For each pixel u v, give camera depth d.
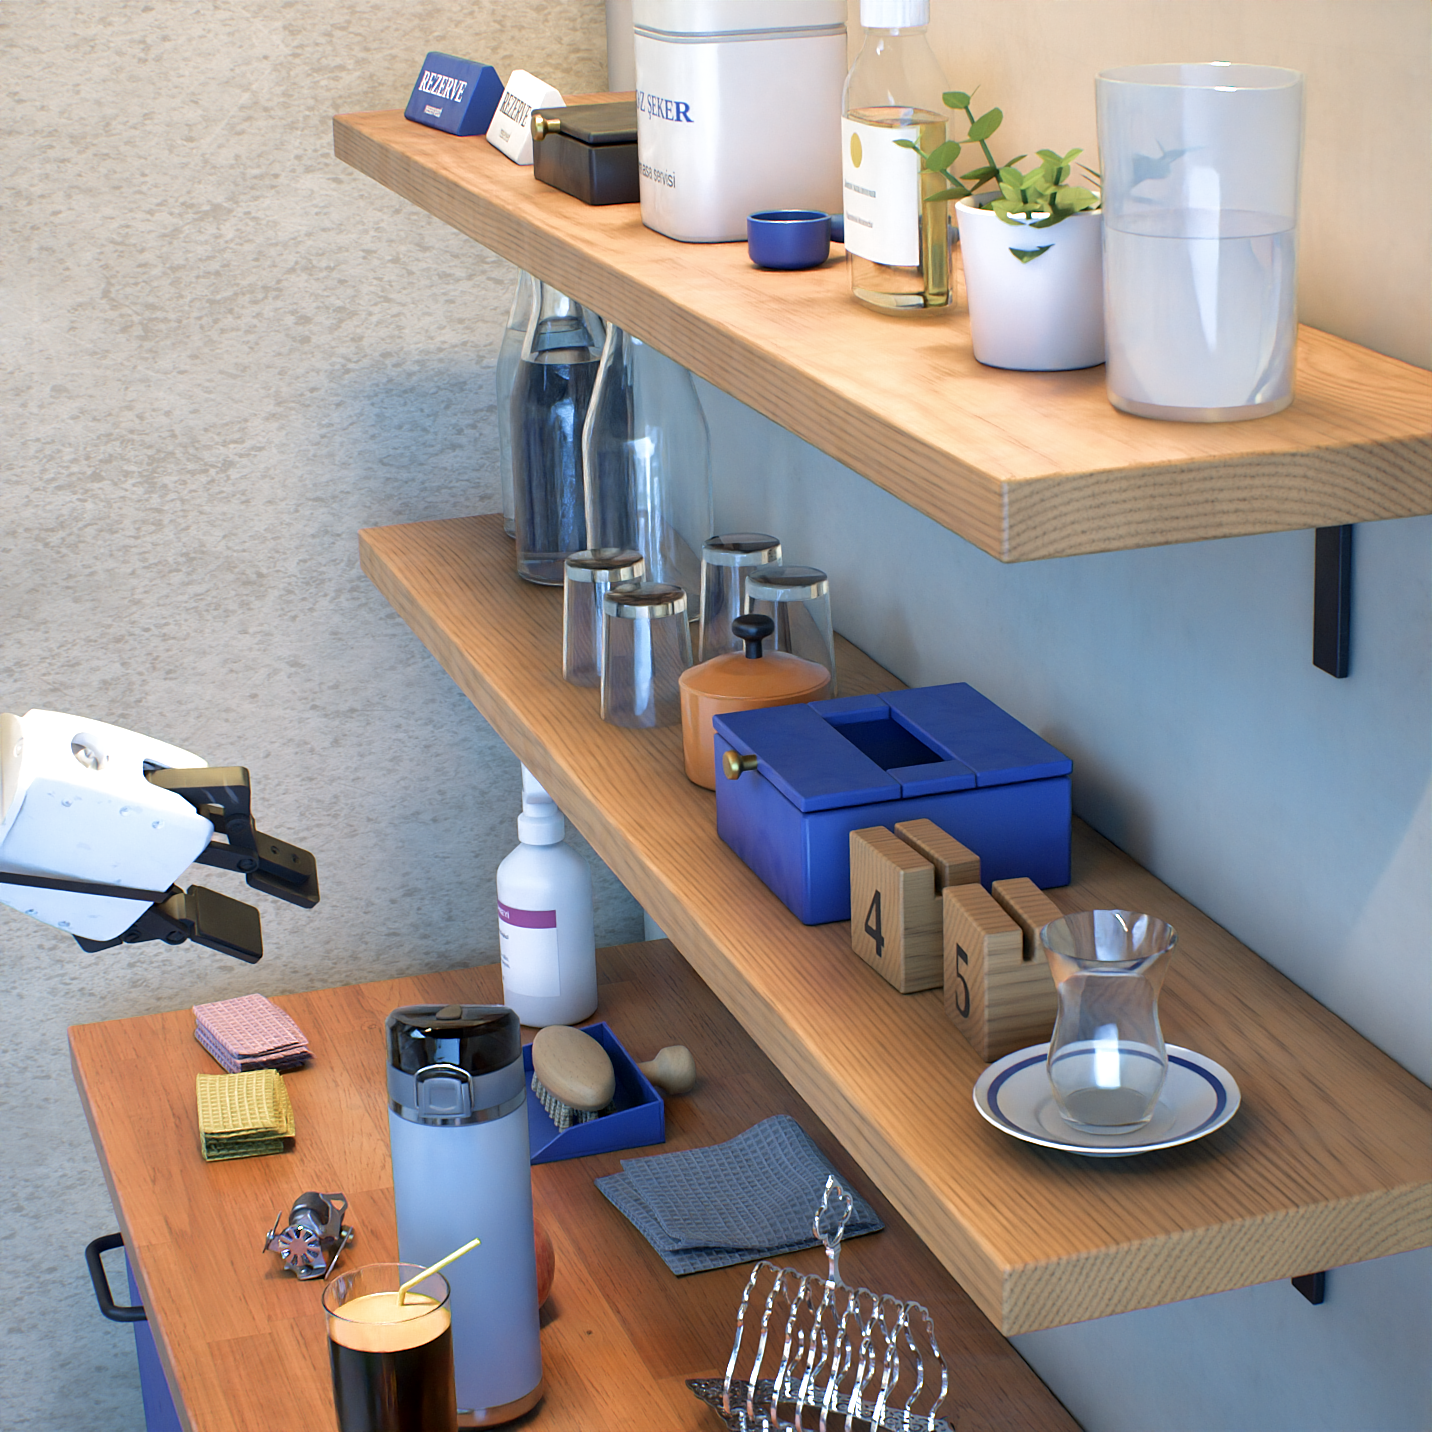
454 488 2.465
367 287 2.396
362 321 2.403
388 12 2.339
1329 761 1.404
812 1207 2.041
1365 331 1.319
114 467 2.375
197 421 2.385
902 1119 1.334
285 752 2.484
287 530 2.432
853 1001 1.458
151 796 1.421
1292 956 1.464
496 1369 1.792
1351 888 1.398
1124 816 1.636
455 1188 1.753
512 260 1.766
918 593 1.892
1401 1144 1.289
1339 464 1.147
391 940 2.558
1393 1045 1.376
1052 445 1.152
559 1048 2.217
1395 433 1.157
